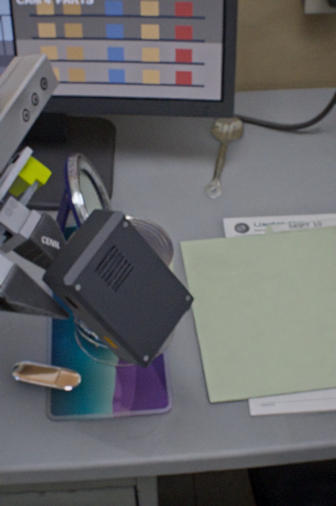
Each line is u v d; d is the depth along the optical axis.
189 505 1.509
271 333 0.835
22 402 0.784
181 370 0.811
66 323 0.854
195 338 0.841
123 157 1.064
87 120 1.105
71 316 0.861
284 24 1.126
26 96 0.491
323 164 1.048
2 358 0.824
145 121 1.123
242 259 0.914
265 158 1.058
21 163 0.621
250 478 1.041
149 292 0.623
